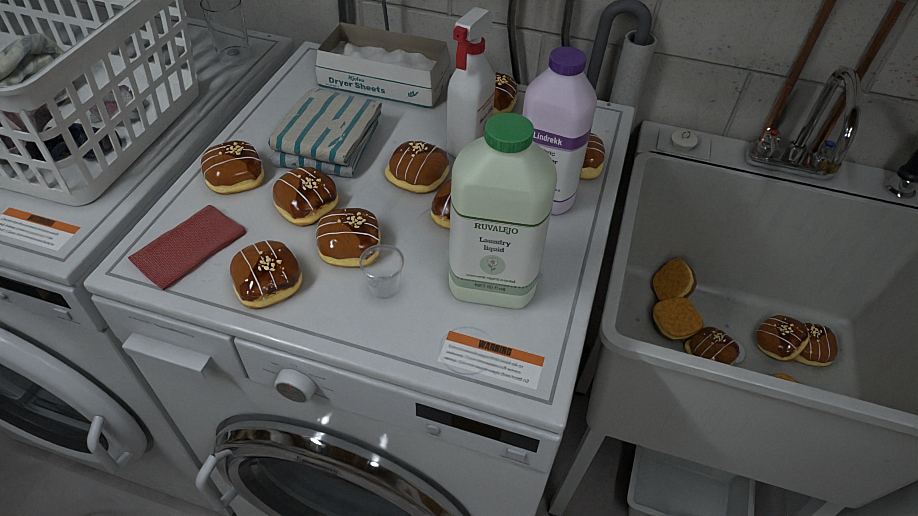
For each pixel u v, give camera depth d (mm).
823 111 1152
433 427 847
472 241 778
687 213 1333
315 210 951
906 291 1213
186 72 1170
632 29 1226
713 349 1289
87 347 1054
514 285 827
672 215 1347
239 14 1488
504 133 688
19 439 1710
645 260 1453
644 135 1311
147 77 1017
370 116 1064
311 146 1007
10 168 1023
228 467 1137
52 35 1299
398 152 1014
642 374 1025
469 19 902
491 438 824
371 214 927
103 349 1039
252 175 994
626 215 1153
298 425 1040
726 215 1307
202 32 1322
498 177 704
